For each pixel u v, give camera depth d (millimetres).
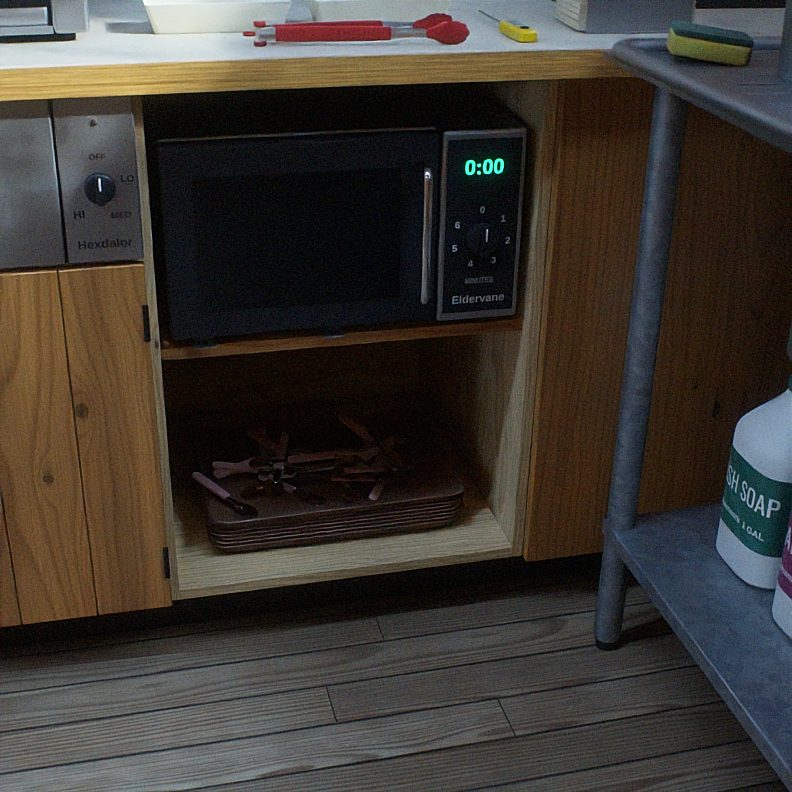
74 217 1462
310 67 1425
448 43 1493
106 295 1517
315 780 1586
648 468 1854
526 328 1722
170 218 1524
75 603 1709
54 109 1400
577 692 1753
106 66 1367
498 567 1984
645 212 1530
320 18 1568
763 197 1688
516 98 1670
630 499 1711
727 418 1848
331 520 1856
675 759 1631
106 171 1447
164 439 1651
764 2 1837
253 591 1885
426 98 1734
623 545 1703
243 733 1664
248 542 1838
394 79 1457
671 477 1873
